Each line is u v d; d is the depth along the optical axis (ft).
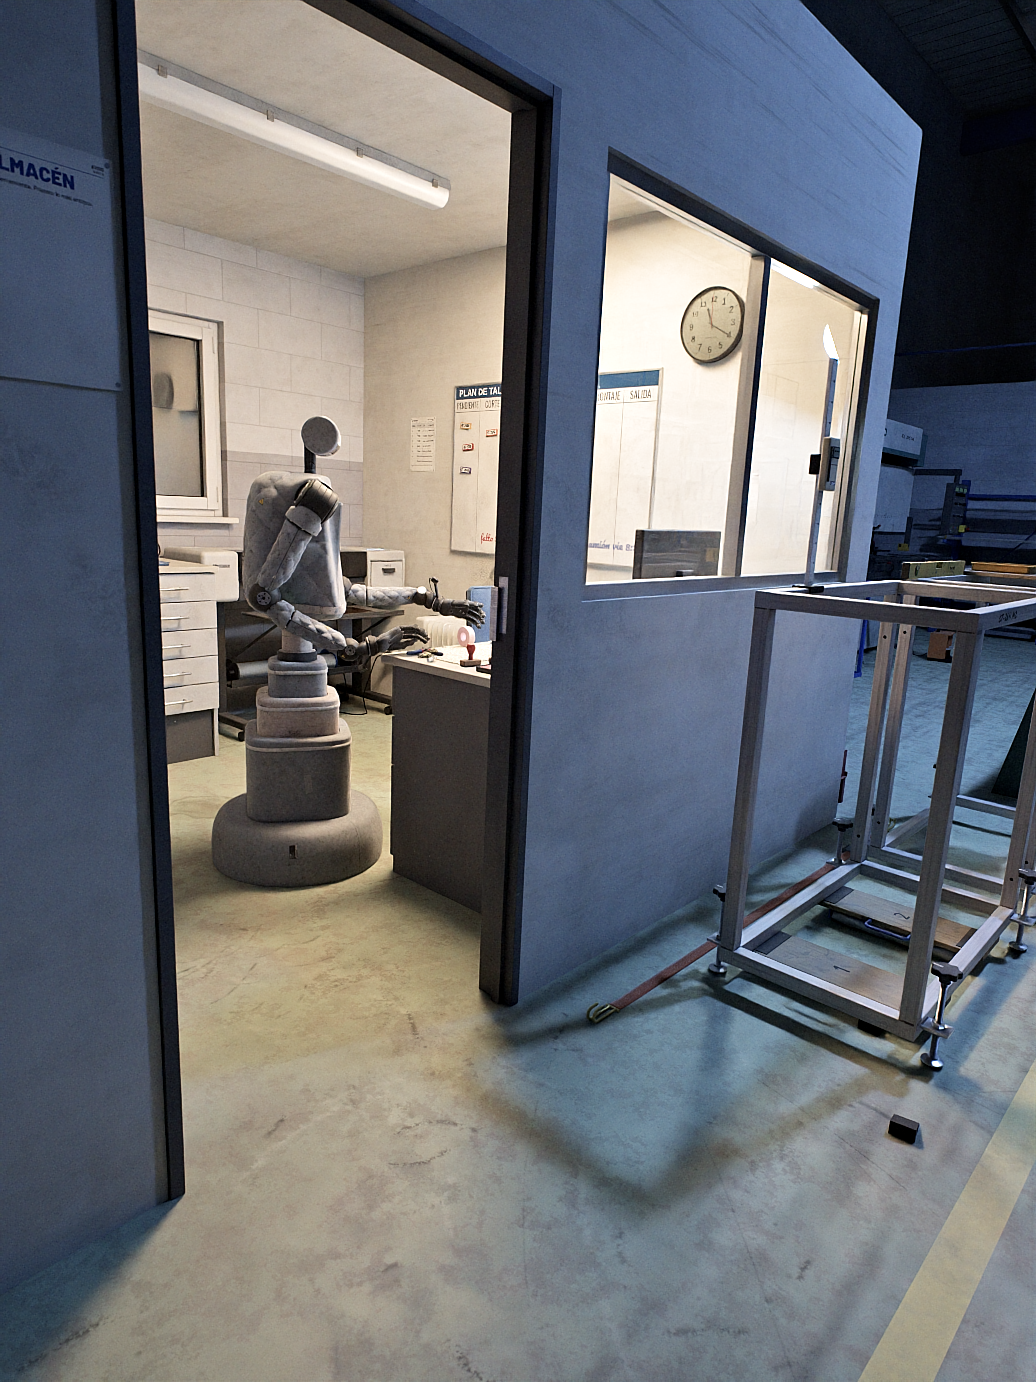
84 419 3.916
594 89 5.961
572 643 6.843
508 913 6.909
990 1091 6.244
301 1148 5.392
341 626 17.537
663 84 6.493
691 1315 4.384
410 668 8.774
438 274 15.182
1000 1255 4.833
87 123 3.722
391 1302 4.380
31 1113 4.284
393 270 15.897
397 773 9.237
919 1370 4.149
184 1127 5.525
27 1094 4.253
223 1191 5.031
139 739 4.363
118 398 4.008
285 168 11.232
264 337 15.241
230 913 8.390
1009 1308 4.505
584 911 7.628
